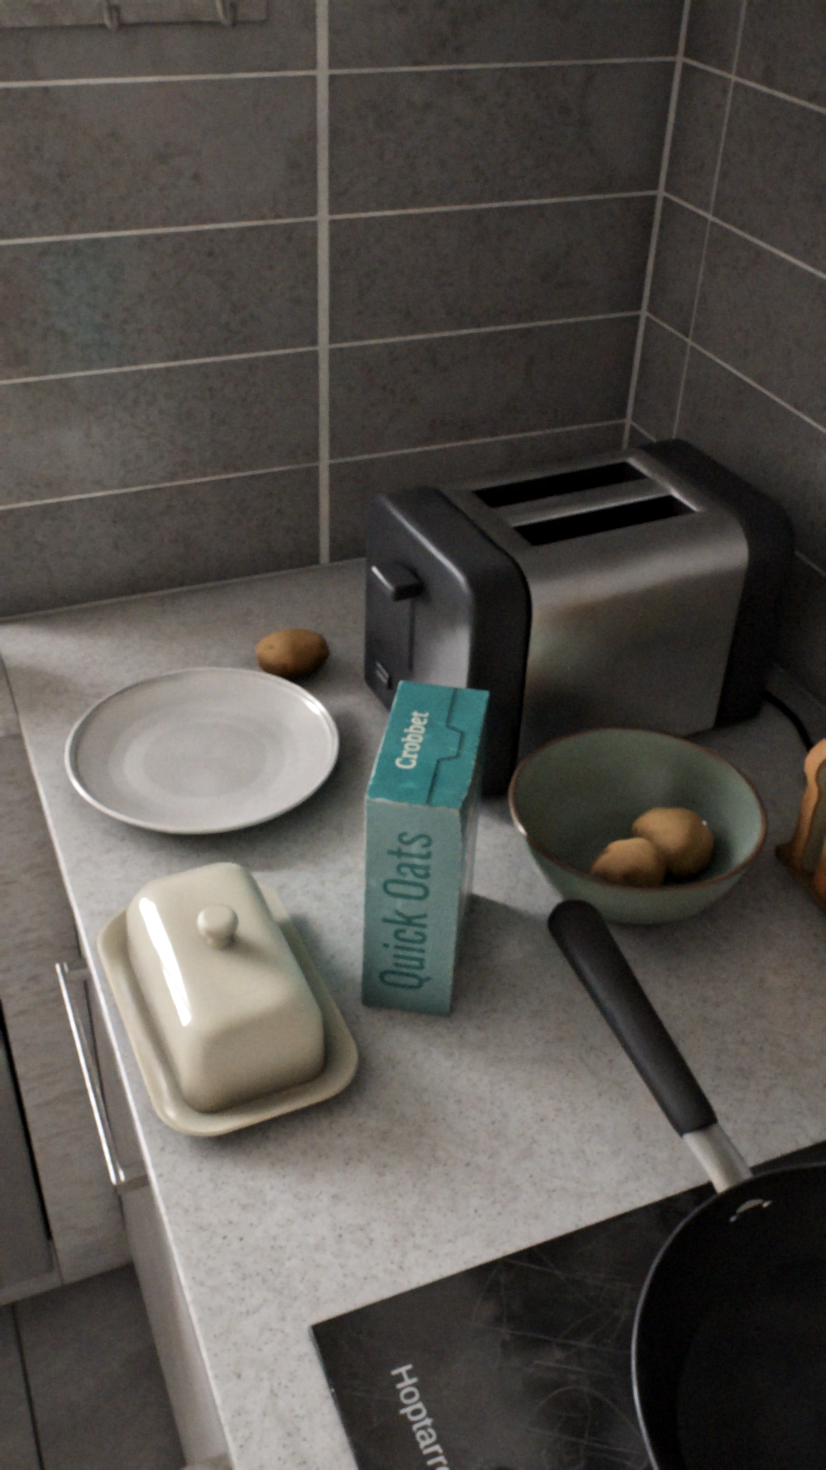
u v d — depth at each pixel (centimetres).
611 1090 77.0
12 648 111.4
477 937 86.5
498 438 123.6
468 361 117.7
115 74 93.8
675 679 98.6
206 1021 72.3
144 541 115.6
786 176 99.8
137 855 91.5
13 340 101.7
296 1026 73.3
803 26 94.9
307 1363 63.4
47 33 90.8
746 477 112.1
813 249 98.7
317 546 122.7
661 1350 61.3
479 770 80.5
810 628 108.1
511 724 93.2
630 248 117.4
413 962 78.4
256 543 120.0
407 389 116.9
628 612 92.4
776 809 98.1
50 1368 152.3
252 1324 64.8
